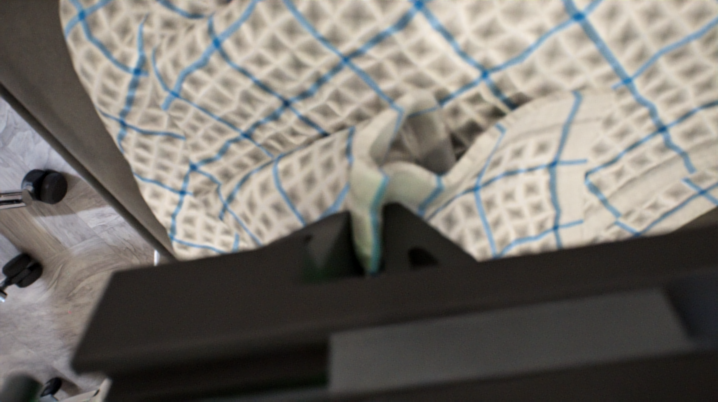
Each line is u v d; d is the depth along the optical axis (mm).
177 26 160
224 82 152
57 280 1015
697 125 150
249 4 135
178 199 206
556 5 120
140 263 955
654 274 61
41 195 820
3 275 1029
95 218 903
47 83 197
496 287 65
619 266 63
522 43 127
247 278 74
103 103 174
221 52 145
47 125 217
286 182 145
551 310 63
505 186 153
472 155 123
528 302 64
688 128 151
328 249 93
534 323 63
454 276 67
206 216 212
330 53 138
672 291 63
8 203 775
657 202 177
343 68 141
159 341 69
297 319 67
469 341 63
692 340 63
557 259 66
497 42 127
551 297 63
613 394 52
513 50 129
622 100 141
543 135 142
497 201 153
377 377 61
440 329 65
